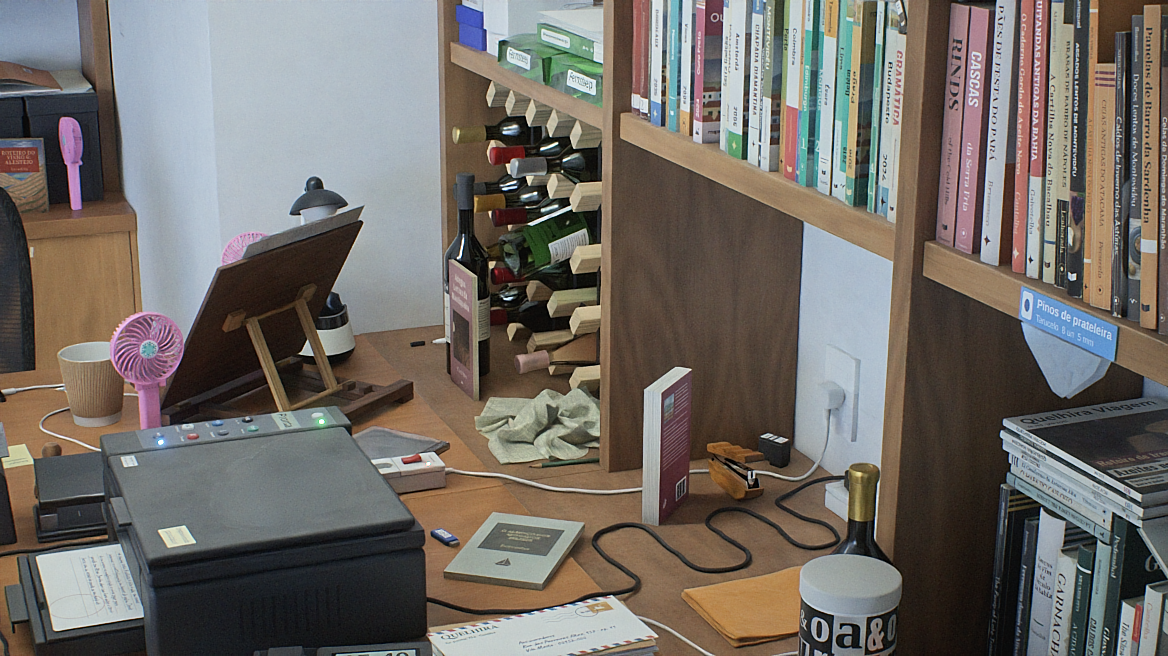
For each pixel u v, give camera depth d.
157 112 3.541
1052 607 1.699
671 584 2.151
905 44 1.699
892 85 1.738
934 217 1.681
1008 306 1.565
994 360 1.758
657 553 2.239
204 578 1.852
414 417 2.692
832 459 2.507
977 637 1.855
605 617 1.947
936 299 1.709
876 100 1.762
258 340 2.609
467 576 2.130
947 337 1.727
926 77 1.633
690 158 2.158
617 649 1.880
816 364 2.521
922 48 1.628
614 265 2.412
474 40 2.936
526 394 2.830
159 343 2.483
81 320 4.069
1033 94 1.522
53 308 4.036
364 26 2.991
